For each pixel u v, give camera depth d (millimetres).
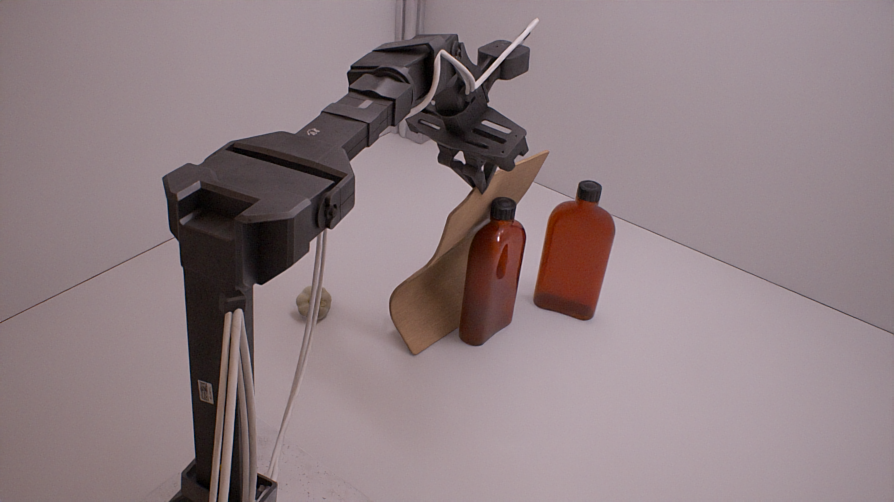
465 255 1128
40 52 930
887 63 1015
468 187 1422
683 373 1054
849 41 1032
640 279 1226
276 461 640
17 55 909
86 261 1108
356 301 1128
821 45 1055
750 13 1093
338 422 937
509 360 1049
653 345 1097
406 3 1426
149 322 1058
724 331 1135
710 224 1270
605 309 1156
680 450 941
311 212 505
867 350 1124
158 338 1033
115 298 1093
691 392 1025
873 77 1032
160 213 1182
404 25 1451
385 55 715
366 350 1045
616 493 881
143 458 872
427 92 721
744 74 1134
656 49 1201
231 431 448
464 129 829
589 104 1314
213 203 495
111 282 1122
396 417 950
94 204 1080
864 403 1033
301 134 587
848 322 1175
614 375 1041
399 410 960
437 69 702
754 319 1164
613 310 1156
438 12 1428
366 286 1159
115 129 1058
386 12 1419
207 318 511
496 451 918
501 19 1351
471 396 989
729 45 1130
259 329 1063
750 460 937
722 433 969
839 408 1021
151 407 934
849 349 1123
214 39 1130
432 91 703
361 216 1315
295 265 1188
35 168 986
